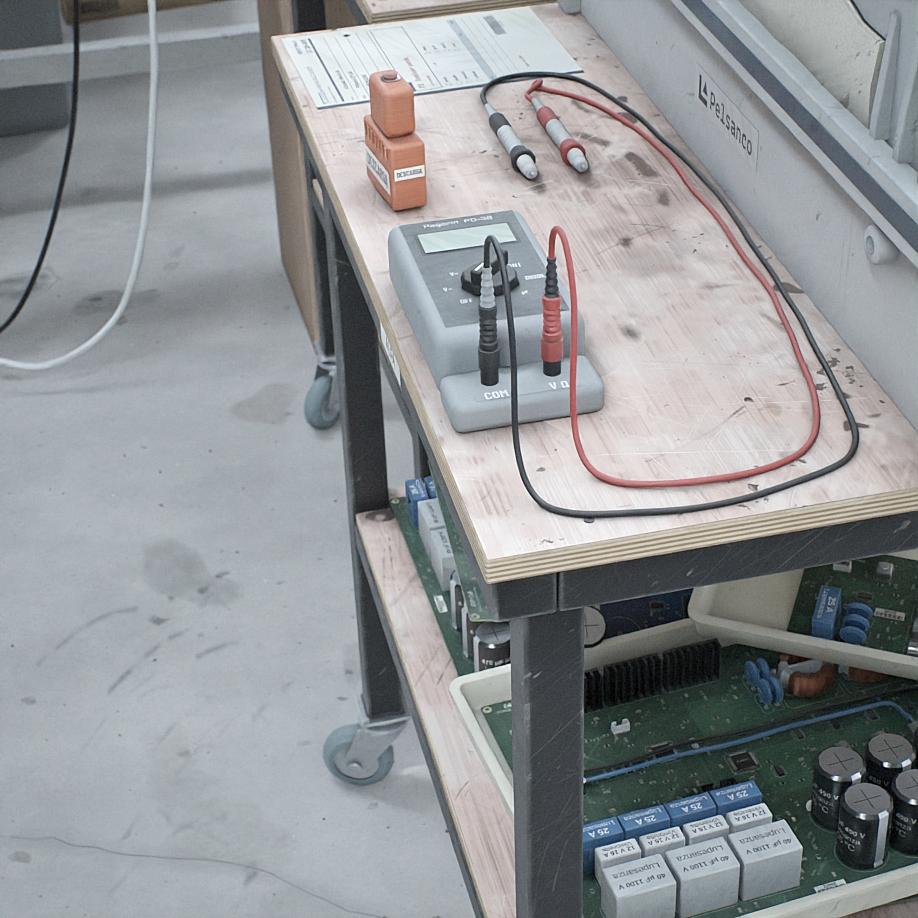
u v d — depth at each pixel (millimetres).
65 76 3075
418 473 1892
